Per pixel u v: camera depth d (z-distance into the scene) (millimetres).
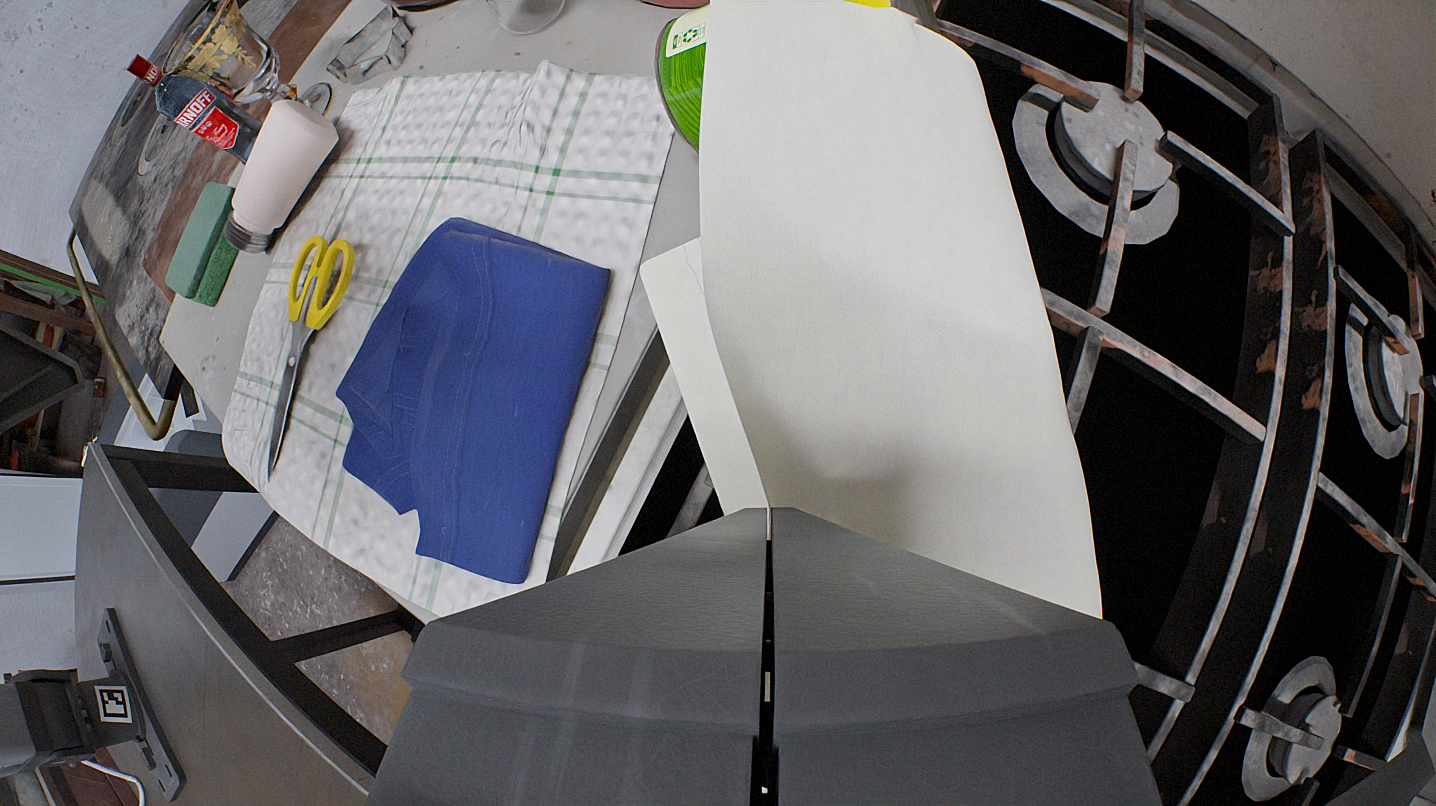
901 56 137
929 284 147
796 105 137
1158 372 173
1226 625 170
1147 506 194
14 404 79
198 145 406
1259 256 186
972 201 146
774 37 132
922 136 142
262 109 381
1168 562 187
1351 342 170
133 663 269
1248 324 188
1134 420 201
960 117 144
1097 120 200
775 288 136
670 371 234
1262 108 185
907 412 149
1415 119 86
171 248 379
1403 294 160
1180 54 213
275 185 265
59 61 386
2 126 317
